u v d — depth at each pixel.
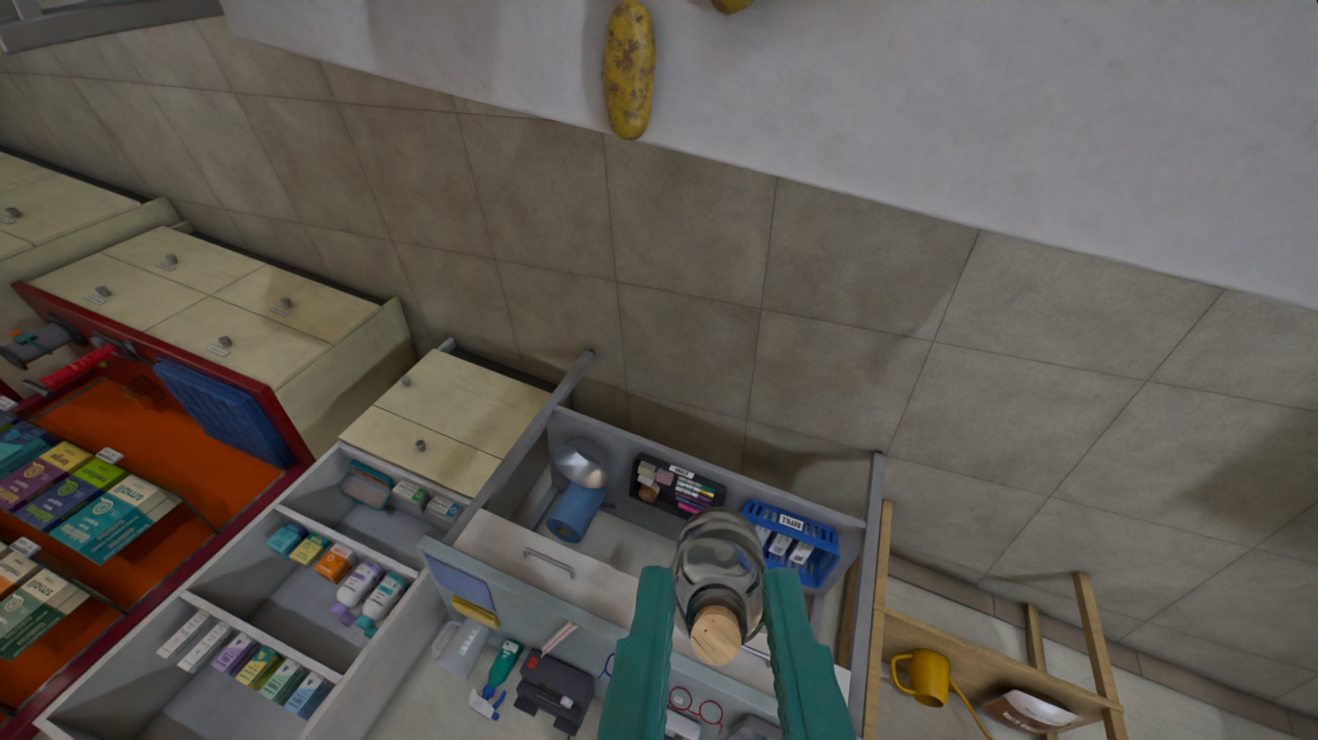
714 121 0.450
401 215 1.765
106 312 1.838
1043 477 1.450
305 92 1.583
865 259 1.250
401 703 1.470
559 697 1.364
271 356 1.761
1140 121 0.347
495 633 1.469
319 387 1.842
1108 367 1.193
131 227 2.166
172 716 1.401
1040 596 1.760
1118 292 1.088
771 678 1.120
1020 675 1.415
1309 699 1.595
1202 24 0.310
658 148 1.271
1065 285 1.117
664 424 1.940
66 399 2.068
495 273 1.771
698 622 0.154
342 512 1.814
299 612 1.605
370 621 1.383
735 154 0.462
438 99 1.419
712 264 1.423
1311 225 0.347
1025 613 1.797
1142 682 1.690
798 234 1.275
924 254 1.189
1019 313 1.191
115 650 1.244
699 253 1.417
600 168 1.366
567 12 0.439
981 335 1.258
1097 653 1.448
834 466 1.740
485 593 1.252
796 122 0.426
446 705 1.476
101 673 1.225
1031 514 1.550
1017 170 0.389
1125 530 1.460
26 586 1.361
